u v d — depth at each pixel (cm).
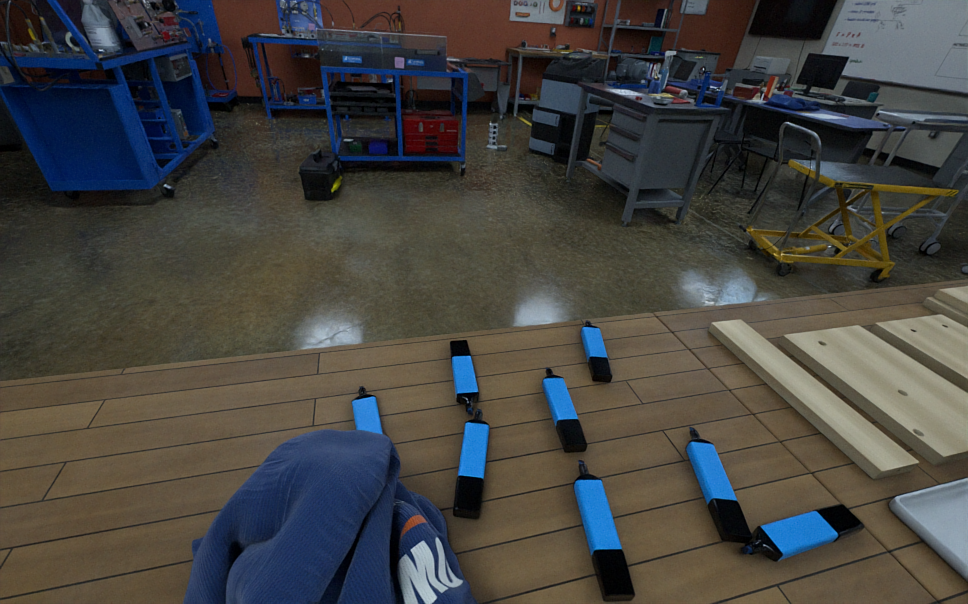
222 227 288.9
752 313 71.1
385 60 350.5
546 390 51.7
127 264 242.5
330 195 339.6
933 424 50.3
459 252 279.1
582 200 375.3
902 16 537.8
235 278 237.1
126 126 279.0
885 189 241.8
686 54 696.3
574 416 48.2
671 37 731.3
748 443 48.4
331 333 202.2
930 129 277.3
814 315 71.7
